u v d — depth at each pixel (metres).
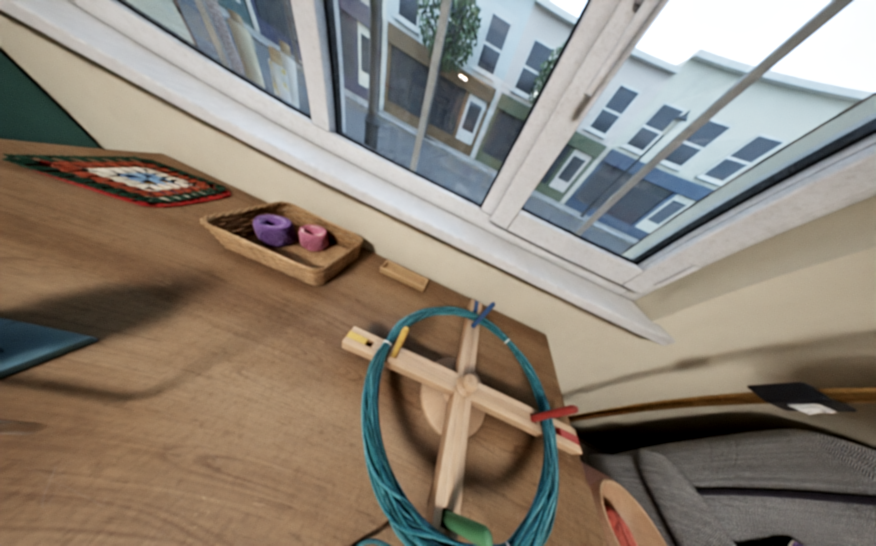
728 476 0.610
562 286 0.499
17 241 0.363
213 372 0.307
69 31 0.447
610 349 0.647
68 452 0.244
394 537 0.262
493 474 0.340
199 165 0.617
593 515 0.362
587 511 0.361
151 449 0.253
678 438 0.852
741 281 0.450
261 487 0.253
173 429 0.265
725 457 0.620
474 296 0.659
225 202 0.563
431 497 0.267
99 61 0.457
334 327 0.416
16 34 0.533
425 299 0.576
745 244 0.464
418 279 0.622
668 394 0.707
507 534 0.302
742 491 0.592
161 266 0.391
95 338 0.299
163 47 0.532
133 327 0.320
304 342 0.375
